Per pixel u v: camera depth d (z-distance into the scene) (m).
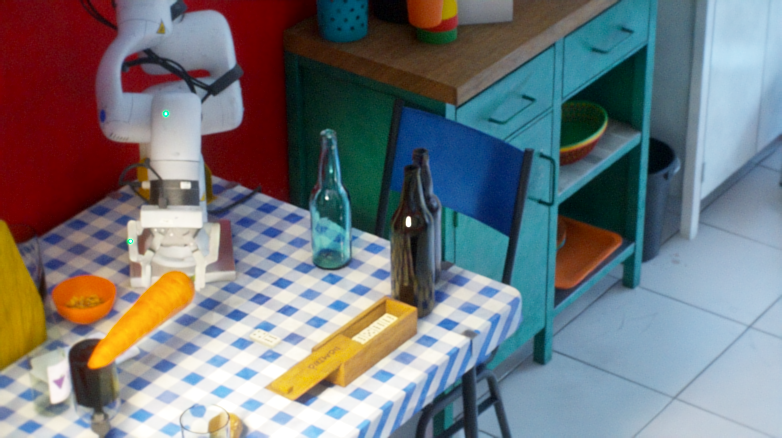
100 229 3.625
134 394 3.193
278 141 4.143
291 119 4.130
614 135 4.575
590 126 4.570
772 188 5.205
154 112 3.052
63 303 3.393
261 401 3.174
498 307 3.395
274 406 3.162
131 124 3.082
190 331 3.343
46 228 3.642
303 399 3.177
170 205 3.033
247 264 3.519
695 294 4.783
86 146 3.664
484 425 4.350
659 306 4.740
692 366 4.531
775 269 4.872
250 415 3.142
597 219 4.796
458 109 3.900
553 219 4.359
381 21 4.074
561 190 4.365
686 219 4.967
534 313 4.417
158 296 3.001
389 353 3.277
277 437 3.093
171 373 3.241
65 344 3.315
